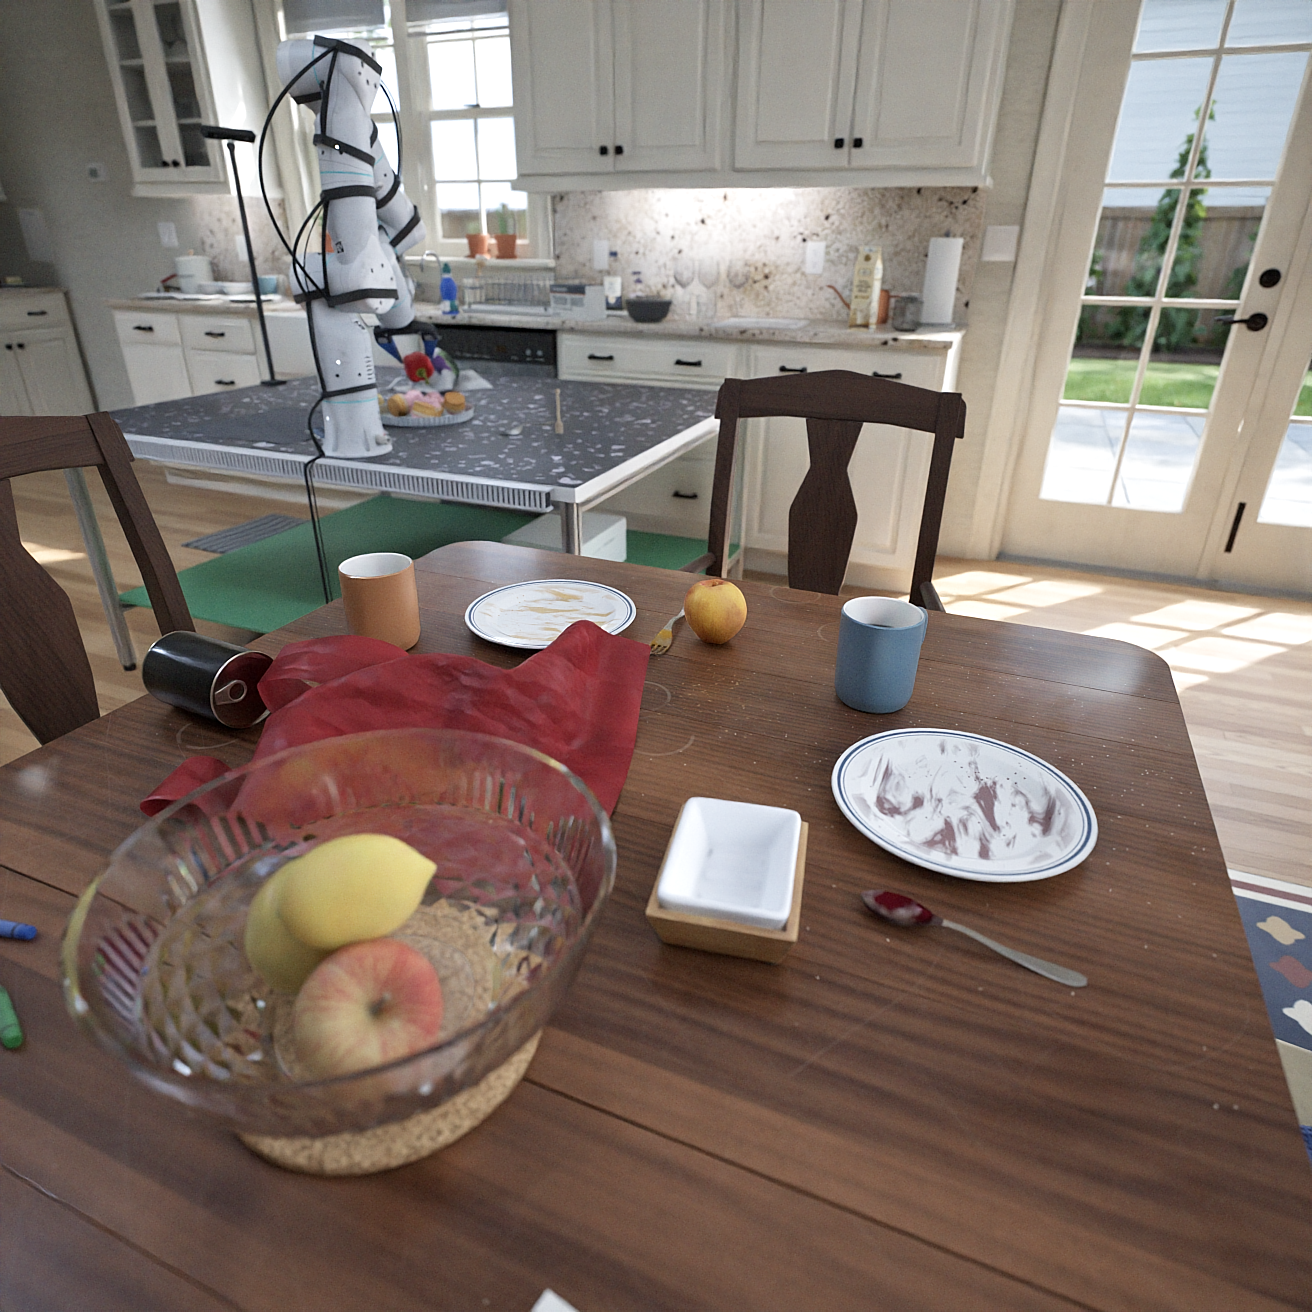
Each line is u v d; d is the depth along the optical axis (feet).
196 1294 1.255
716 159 9.925
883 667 2.714
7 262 16.695
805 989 1.777
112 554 11.483
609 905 1.996
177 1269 1.285
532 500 5.651
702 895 1.912
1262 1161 1.452
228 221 14.198
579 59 10.075
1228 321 9.593
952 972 1.822
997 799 2.348
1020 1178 1.422
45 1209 1.362
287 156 13.312
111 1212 1.359
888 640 2.672
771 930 1.766
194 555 11.477
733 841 2.084
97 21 13.736
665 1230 1.342
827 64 9.125
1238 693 8.213
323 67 5.400
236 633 9.239
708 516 10.757
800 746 2.632
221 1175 1.414
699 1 9.357
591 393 9.068
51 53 14.332
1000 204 9.954
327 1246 1.316
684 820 2.027
